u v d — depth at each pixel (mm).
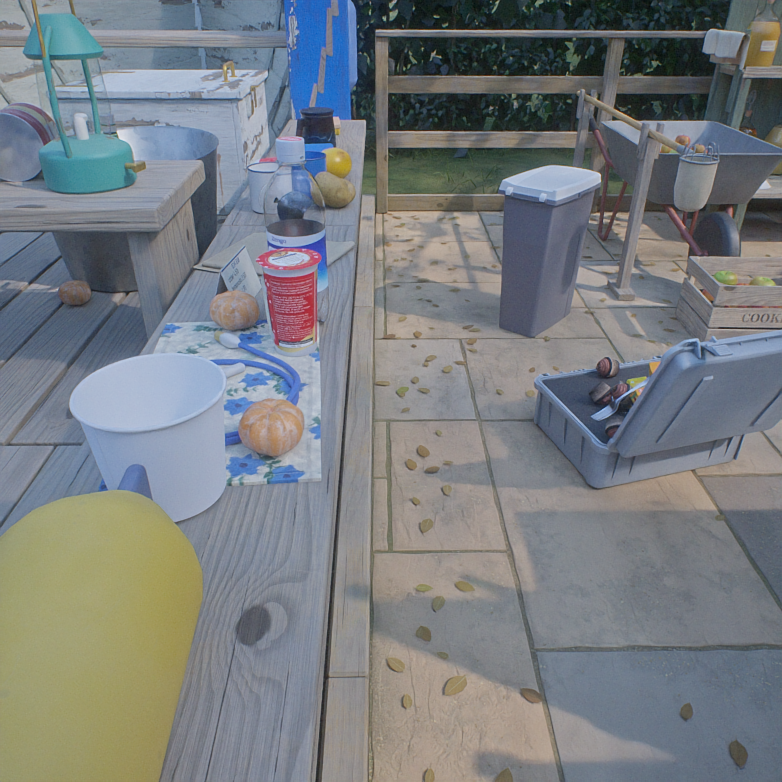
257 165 1292
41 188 962
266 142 2119
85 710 289
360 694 1252
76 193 933
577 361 2575
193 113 1709
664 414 1628
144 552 370
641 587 1612
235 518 553
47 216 889
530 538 1752
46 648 302
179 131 1647
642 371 2191
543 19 5364
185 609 380
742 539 1754
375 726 1309
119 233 1298
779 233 3914
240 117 1721
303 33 2036
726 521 1819
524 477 1971
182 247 1086
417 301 3055
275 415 603
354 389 2190
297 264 732
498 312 2956
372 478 1970
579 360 2581
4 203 896
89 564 347
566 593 1595
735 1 3588
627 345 2691
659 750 1269
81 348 1181
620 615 1541
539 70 5397
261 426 596
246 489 585
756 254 3606
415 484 1941
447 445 2105
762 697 1364
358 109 6162
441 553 1707
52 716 280
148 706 320
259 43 2118
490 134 4021
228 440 630
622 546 1729
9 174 985
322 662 453
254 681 424
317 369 759
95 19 3010
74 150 913
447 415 2250
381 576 1638
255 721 401
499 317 2809
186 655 372
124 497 408
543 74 5477
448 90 3892
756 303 2545
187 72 2010
